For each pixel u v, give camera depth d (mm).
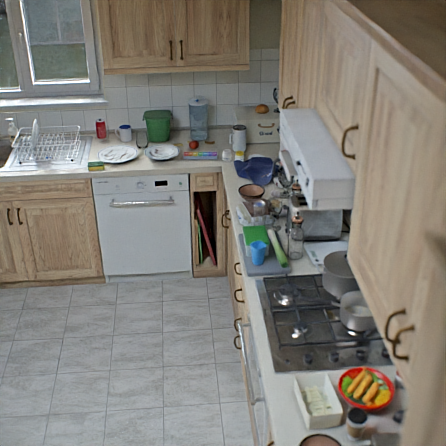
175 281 4321
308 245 3038
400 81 1497
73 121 4225
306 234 3065
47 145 3820
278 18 4007
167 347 3750
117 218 3984
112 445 3130
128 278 4300
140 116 4252
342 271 2613
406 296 1530
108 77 4094
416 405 841
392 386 2184
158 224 4034
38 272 4138
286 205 3084
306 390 2216
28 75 4148
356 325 2450
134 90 4155
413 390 851
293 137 2190
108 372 3571
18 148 4076
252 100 4267
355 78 1868
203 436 3177
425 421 812
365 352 2409
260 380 2599
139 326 3916
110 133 4280
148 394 3426
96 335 3844
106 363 3634
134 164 3861
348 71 1937
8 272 4124
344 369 2340
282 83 3134
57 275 4163
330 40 2133
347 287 2612
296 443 2048
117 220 3991
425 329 799
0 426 3231
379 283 1758
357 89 1867
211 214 4671
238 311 3493
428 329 789
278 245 2972
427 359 796
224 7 3611
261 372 2360
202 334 3849
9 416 3290
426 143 1374
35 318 3984
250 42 4070
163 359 3662
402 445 904
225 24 3661
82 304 4106
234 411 3319
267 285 2783
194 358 3668
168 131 4126
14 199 3847
